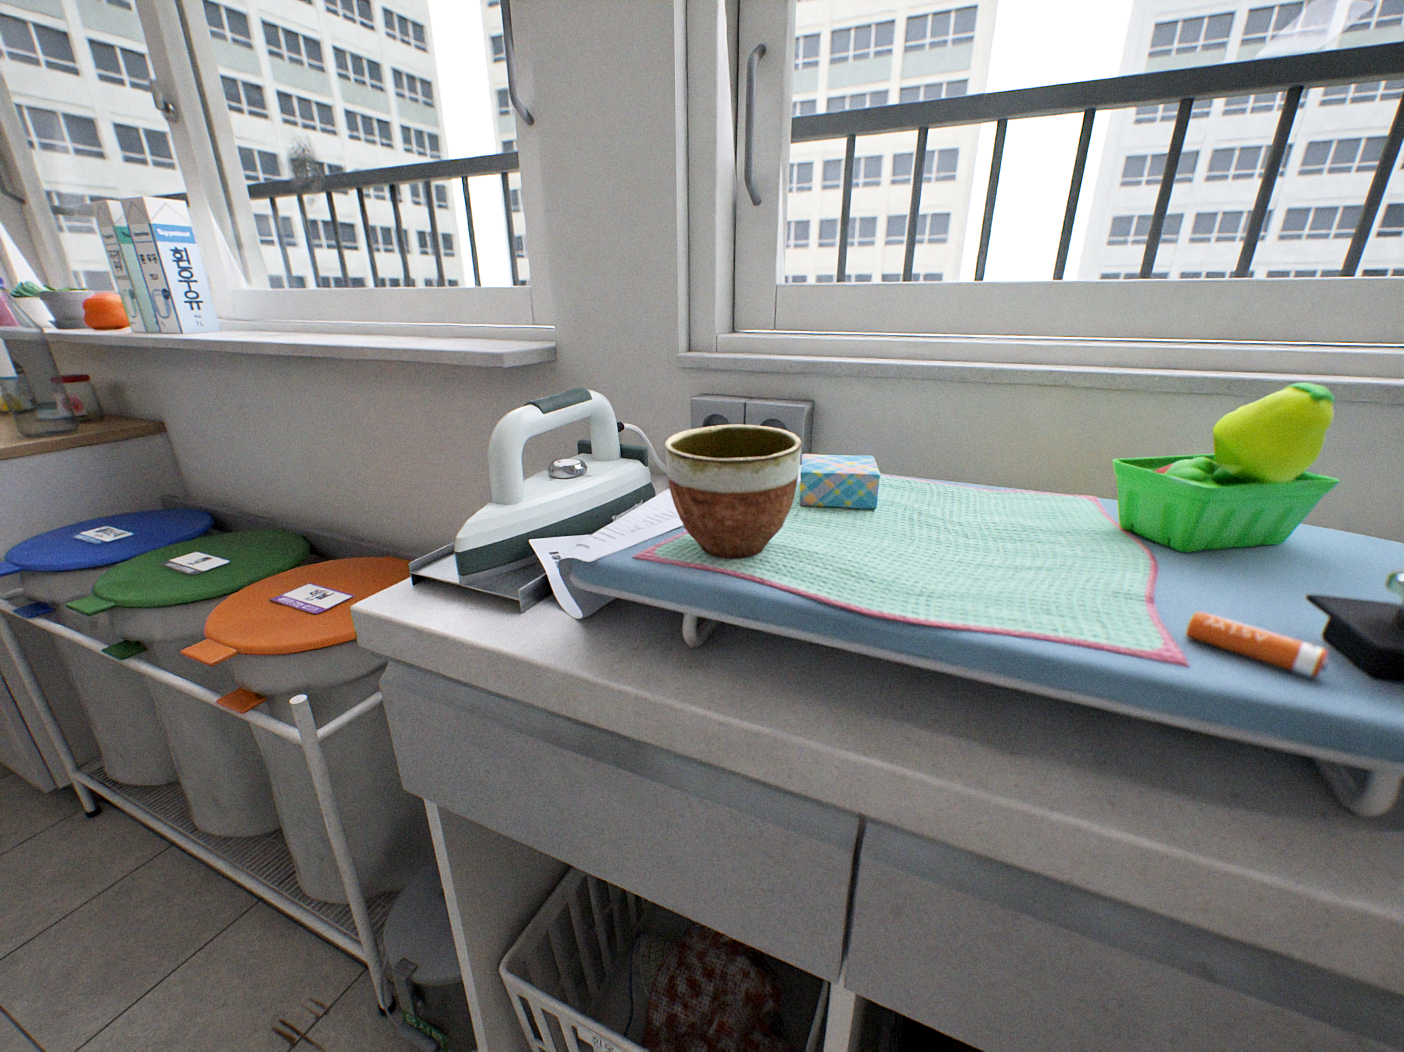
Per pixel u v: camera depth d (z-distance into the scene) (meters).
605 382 0.862
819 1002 0.672
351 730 0.910
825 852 0.383
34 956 1.075
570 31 0.723
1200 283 0.621
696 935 0.911
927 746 0.345
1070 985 0.338
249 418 1.256
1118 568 0.388
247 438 1.283
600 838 0.477
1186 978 0.308
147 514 1.307
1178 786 0.317
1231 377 0.561
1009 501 0.512
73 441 1.266
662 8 0.672
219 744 1.061
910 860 0.364
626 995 0.926
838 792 0.350
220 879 1.215
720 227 0.764
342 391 1.106
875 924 0.385
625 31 0.697
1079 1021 0.343
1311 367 0.566
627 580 0.398
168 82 1.148
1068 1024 0.347
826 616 0.345
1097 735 0.353
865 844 0.374
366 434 1.117
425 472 1.083
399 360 0.869
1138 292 0.644
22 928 1.123
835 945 0.406
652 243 0.766
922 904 0.364
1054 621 0.326
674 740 0.393
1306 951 0.269
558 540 0.548
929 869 0.359
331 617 0.885
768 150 0.751
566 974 0.829
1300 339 0.603
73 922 1.133
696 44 0.697
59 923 1.131
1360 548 0.419
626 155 0.743
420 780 0.565
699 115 0.721
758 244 0.793
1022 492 0.530
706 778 0.420
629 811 0.451
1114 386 0.600
